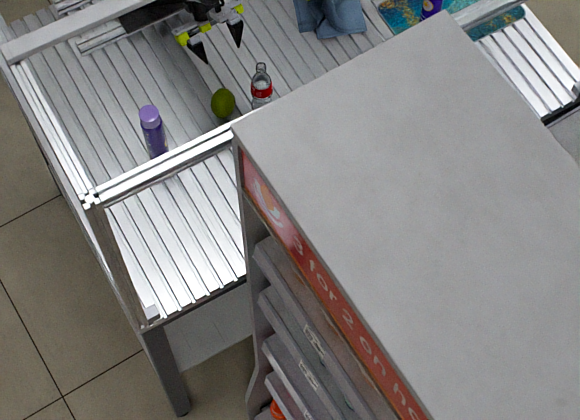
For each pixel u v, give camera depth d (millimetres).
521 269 1318
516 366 1259
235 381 2957
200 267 2214
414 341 1272
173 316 2188
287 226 1436
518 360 1263
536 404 1238
